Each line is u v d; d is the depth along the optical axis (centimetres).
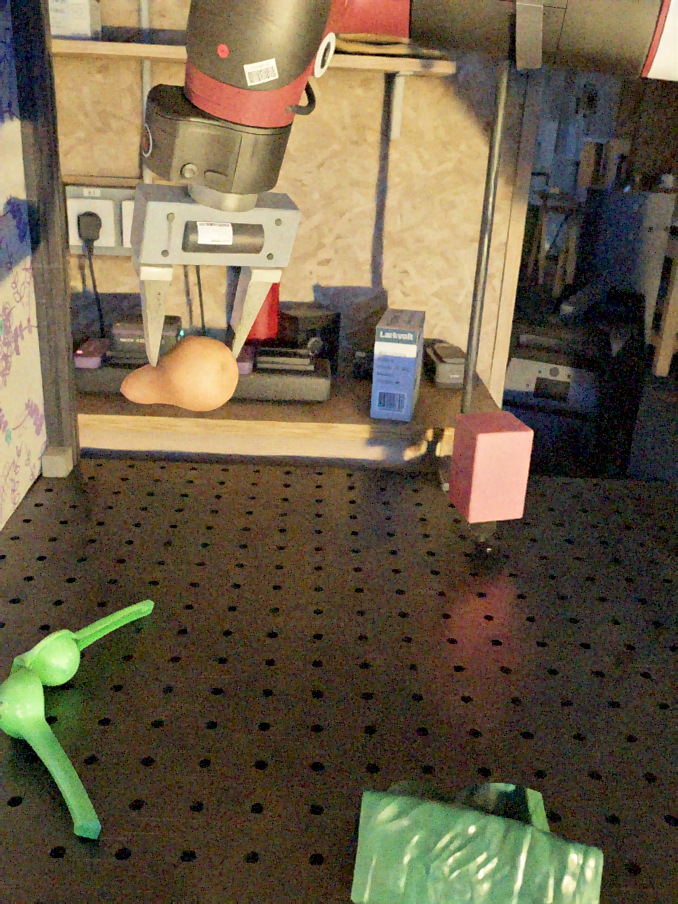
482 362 178.6
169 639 93.9
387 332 140.6
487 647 95.4
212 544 114.5
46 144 117.5
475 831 63.7
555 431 220.0
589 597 106.4
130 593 102.2
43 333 127.5
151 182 160.3
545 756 79.5
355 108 159.4
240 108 59.4
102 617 97.2
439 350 166.5
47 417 132.5
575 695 88.2
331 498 129.7
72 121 159.3
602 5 61.4
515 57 67.2
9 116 113.7
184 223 66.2
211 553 112.2
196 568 108.4
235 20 55.7
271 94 59.3
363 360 166.9
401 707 85.1
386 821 64.6
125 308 172.8
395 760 78.1
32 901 62.8
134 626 95.9
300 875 66.0
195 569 108.2
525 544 118.8
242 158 61.9
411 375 142.5
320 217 166.8
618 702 87.5
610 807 74.0
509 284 172.1
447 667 91.6
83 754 76.9
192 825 70.0
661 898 65.6
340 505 127.6
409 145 162.1
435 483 136.8
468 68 157.3
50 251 122.9
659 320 514.6
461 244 169.3
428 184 164.9
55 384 131.4
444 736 81.4
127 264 169.5
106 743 78.4
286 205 69.9
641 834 71.4
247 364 148.7
